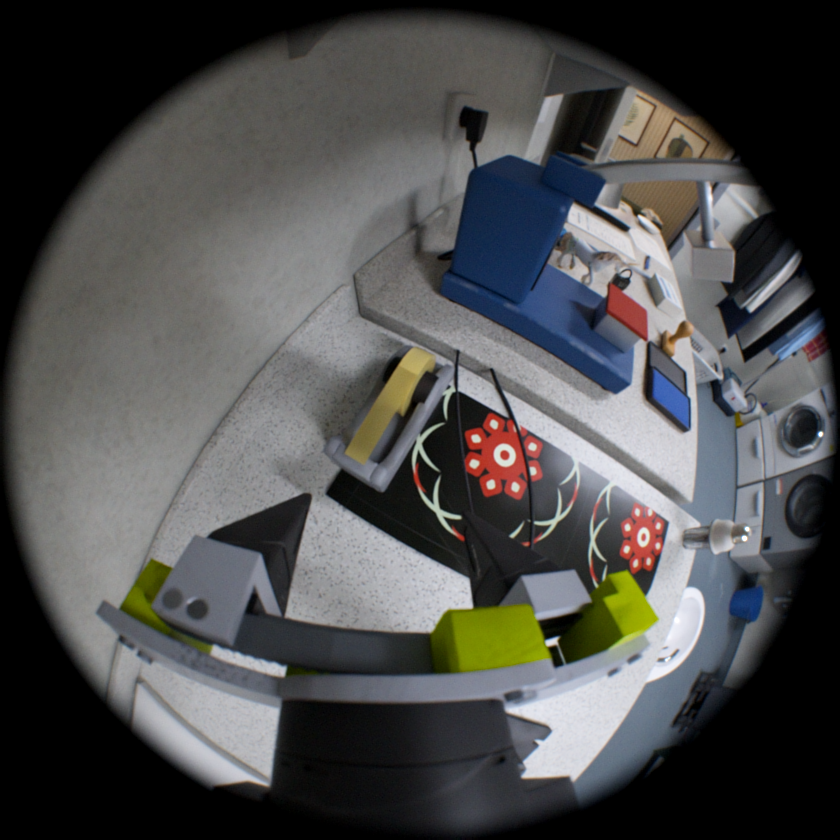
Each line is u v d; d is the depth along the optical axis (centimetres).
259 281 18.9
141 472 15.2
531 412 30.8
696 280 120.9
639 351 36.8
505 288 29.3
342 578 23.4
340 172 17.9
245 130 8.4
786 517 62.4
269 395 26.7
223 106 5.8
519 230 21.9
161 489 18.0
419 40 8.7
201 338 16.6
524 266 25.3
